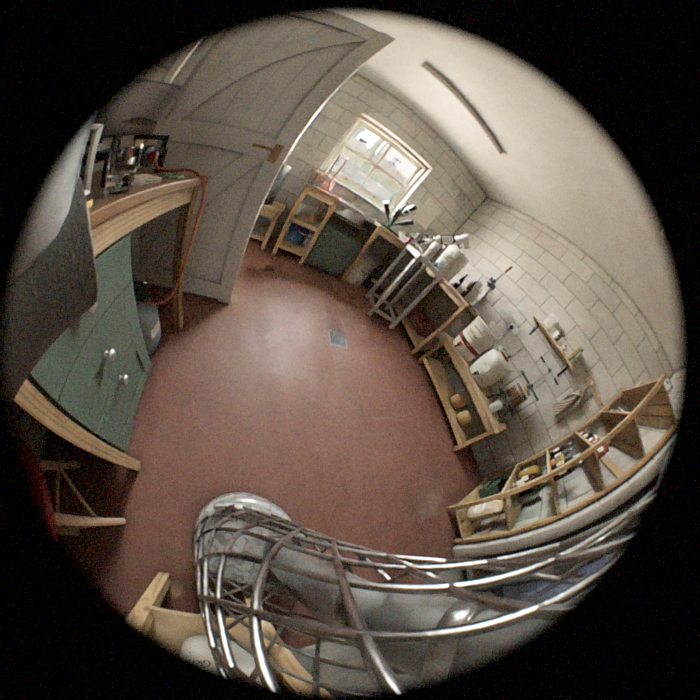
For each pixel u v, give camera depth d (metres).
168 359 0.729
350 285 2.539
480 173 1.442
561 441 0.876
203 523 0.330
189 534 0.354
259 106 0.314
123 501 0.249
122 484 0.289
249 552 0.349
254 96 0.256
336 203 1.602
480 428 1.747
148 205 0.217
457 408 1.778
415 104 0.814
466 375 1.651
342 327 1.770
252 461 0.716
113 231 0.146
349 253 2.155
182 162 0.403
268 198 1.453
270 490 0.672
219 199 0.653
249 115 0.341
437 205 2.121
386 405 1.439
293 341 1.320
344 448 1.017
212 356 0.903
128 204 0.139
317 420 1.044
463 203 2.057
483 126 0.582
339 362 1.450
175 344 0.794
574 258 0.894
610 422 0.395
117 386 0.315
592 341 0.774
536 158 0.464
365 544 0.671
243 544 0.360
